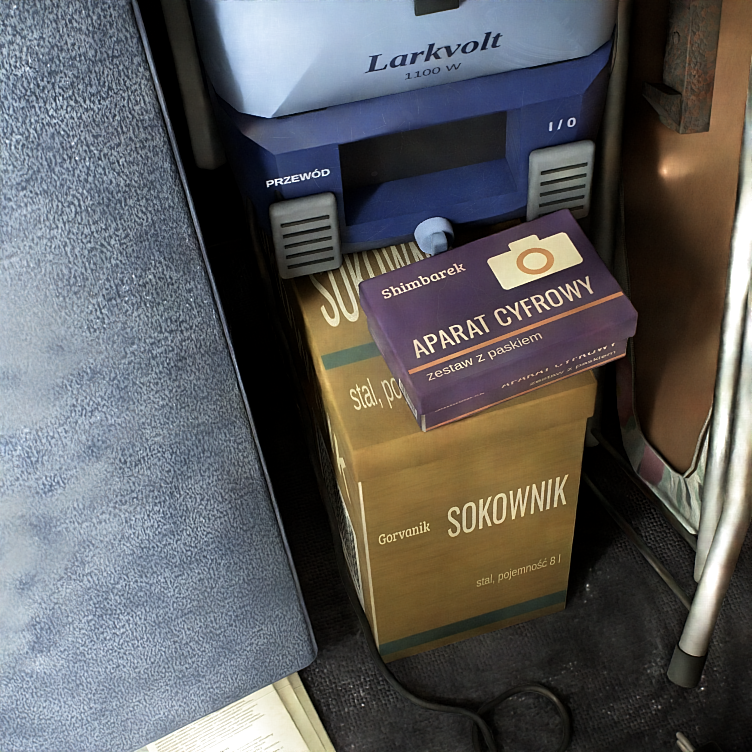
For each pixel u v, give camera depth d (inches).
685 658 40.13
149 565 39.49
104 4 29.27
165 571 39.91
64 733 42.10
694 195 40.17
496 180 38.49
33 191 31.10
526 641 46.95
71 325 33.61
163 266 33.76
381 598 43.19
